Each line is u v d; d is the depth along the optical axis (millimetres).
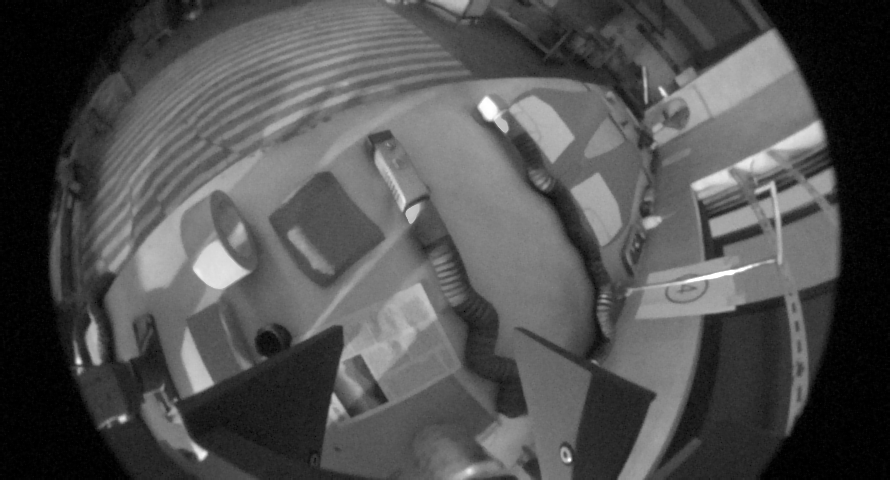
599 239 496
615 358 398
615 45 2915
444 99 425
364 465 207
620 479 135
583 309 425
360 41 1361
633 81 4885
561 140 545
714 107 689
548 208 450
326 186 285
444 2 1663
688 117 894
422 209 296
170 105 595
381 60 1370
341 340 85
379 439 231
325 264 259
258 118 930
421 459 196
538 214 433
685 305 328
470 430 278
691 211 536
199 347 147
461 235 357
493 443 283
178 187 651
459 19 1905
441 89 432
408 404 262
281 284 244
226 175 235
